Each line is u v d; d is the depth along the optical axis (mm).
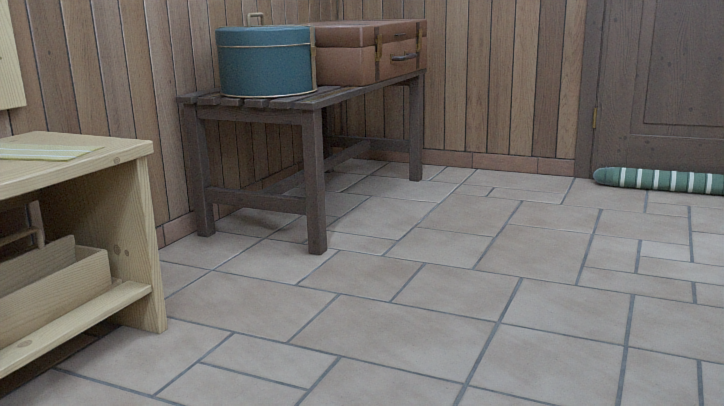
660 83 2467
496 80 2746
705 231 2074
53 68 1626
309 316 1588
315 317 1586
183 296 1716
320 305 1644
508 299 1650
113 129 1823
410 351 1418
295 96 1930
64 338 1276
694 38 2379
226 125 2296
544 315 1561
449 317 1564
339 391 1281
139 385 1322
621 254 1910
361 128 3082
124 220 1465
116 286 1509
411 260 1913
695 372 1315
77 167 1237
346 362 1382
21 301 1251
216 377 1342
